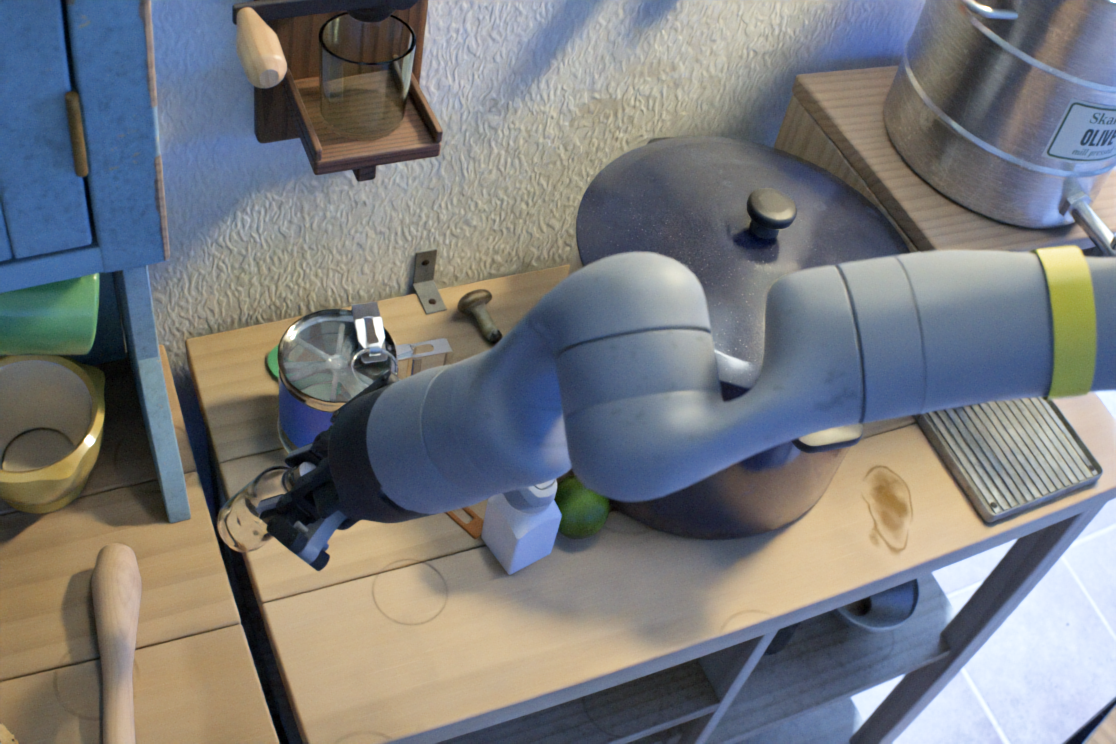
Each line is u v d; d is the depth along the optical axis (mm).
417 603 963
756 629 1018
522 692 928
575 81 1071
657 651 972
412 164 1068
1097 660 2096
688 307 503
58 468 882
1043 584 2192
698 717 1309
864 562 1065
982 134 992
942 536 1100
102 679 866
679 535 1045
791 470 981
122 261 640
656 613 996
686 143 1051
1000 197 1023
